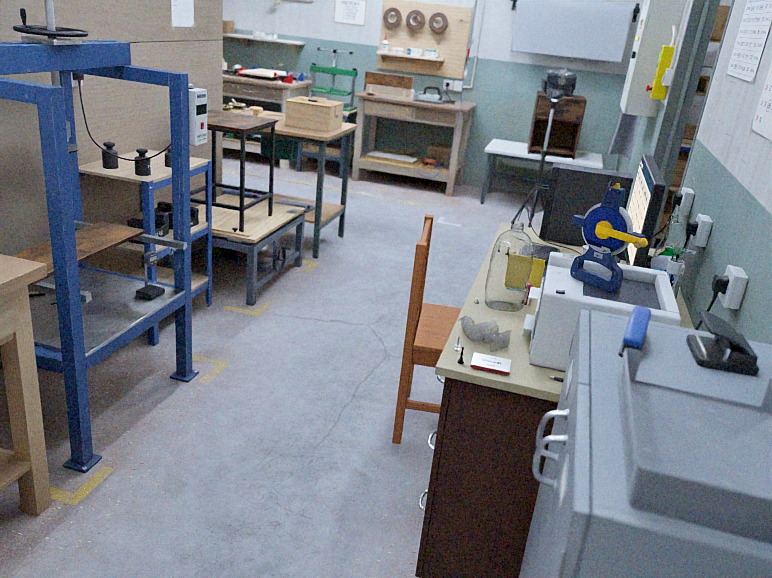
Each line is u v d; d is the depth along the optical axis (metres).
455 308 2.786
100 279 2.757
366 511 2.258
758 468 0.960
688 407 1.098
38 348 2.232
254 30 6.812
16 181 2.671
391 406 2.866
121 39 3.107
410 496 2.349
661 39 3.877
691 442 1.004
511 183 6.633
